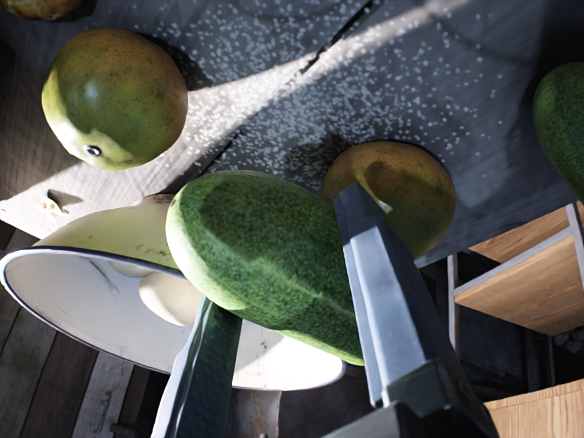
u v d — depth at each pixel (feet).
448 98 0.697
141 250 0.749
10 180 1.177
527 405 2.661
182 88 0.675
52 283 1.178
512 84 0.641
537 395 2.621
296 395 3.282
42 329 3.453
